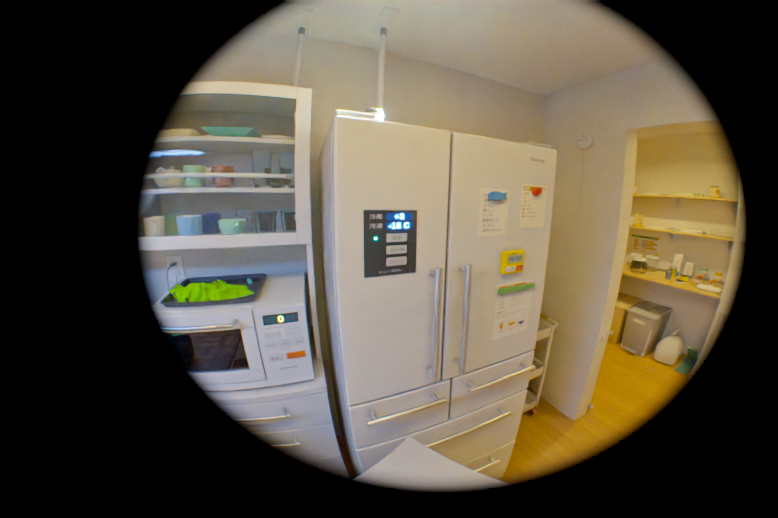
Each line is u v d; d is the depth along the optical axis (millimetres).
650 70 1055
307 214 834
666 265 2356
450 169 649
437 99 1321
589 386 1474
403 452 597
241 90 684
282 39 951
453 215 662
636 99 1148
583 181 1458
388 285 610
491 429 886
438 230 649
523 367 896
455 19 899
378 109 790
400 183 585
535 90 1562
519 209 762
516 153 725
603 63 1135
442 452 793
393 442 691
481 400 827
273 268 1080
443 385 738
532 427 1465
